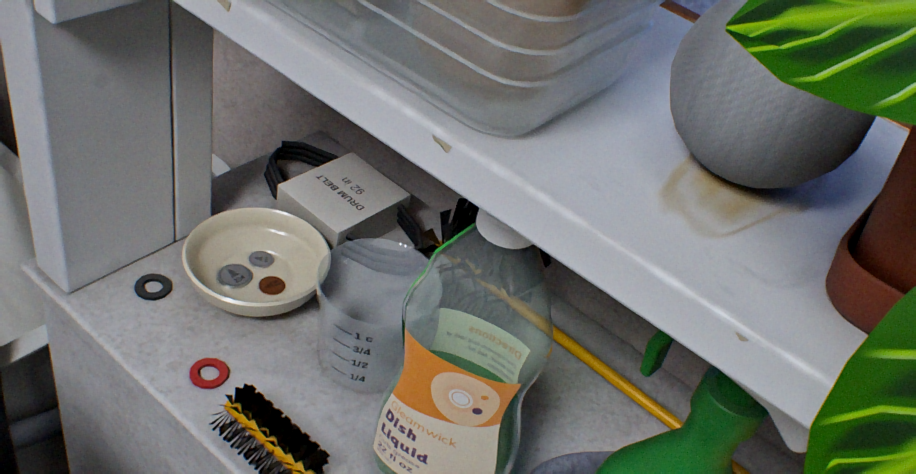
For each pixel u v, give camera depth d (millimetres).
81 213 576
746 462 612
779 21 180
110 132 557
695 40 290
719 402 399
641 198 299
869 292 256
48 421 790
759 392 266
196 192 652
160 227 643
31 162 549
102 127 550
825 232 305
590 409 621
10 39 496
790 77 174
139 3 521
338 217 676
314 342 618
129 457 667
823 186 328
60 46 495
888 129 372
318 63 333
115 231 609
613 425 614
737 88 275
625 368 657
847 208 320
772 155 281
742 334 262
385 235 718
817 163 284
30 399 786
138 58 543
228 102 891
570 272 688
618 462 468
